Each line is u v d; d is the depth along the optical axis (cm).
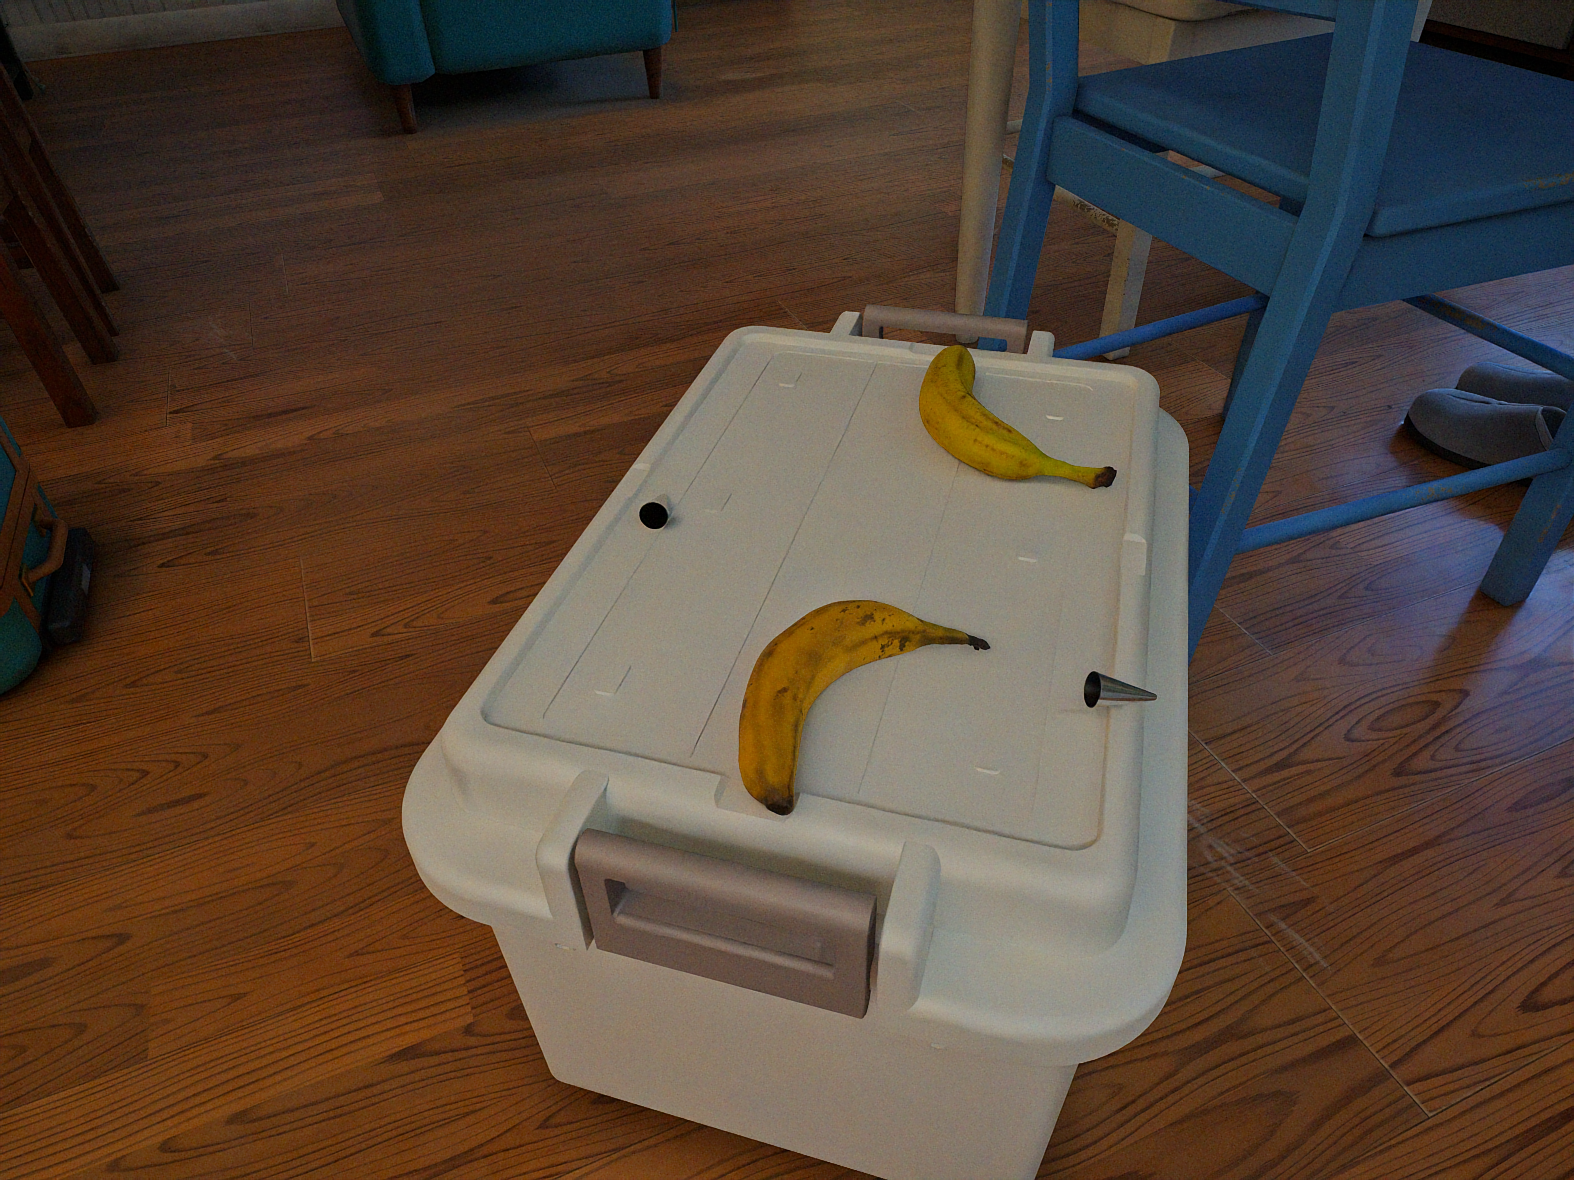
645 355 156.1
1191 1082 71.7
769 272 178.1
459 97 267.5
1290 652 103.7
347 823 90.7
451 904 51.2
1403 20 62.8
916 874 44.3
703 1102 65.5
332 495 129.8
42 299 177.8
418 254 188.5
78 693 104.0
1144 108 90.0
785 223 195.0
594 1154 69.2
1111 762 48.6
